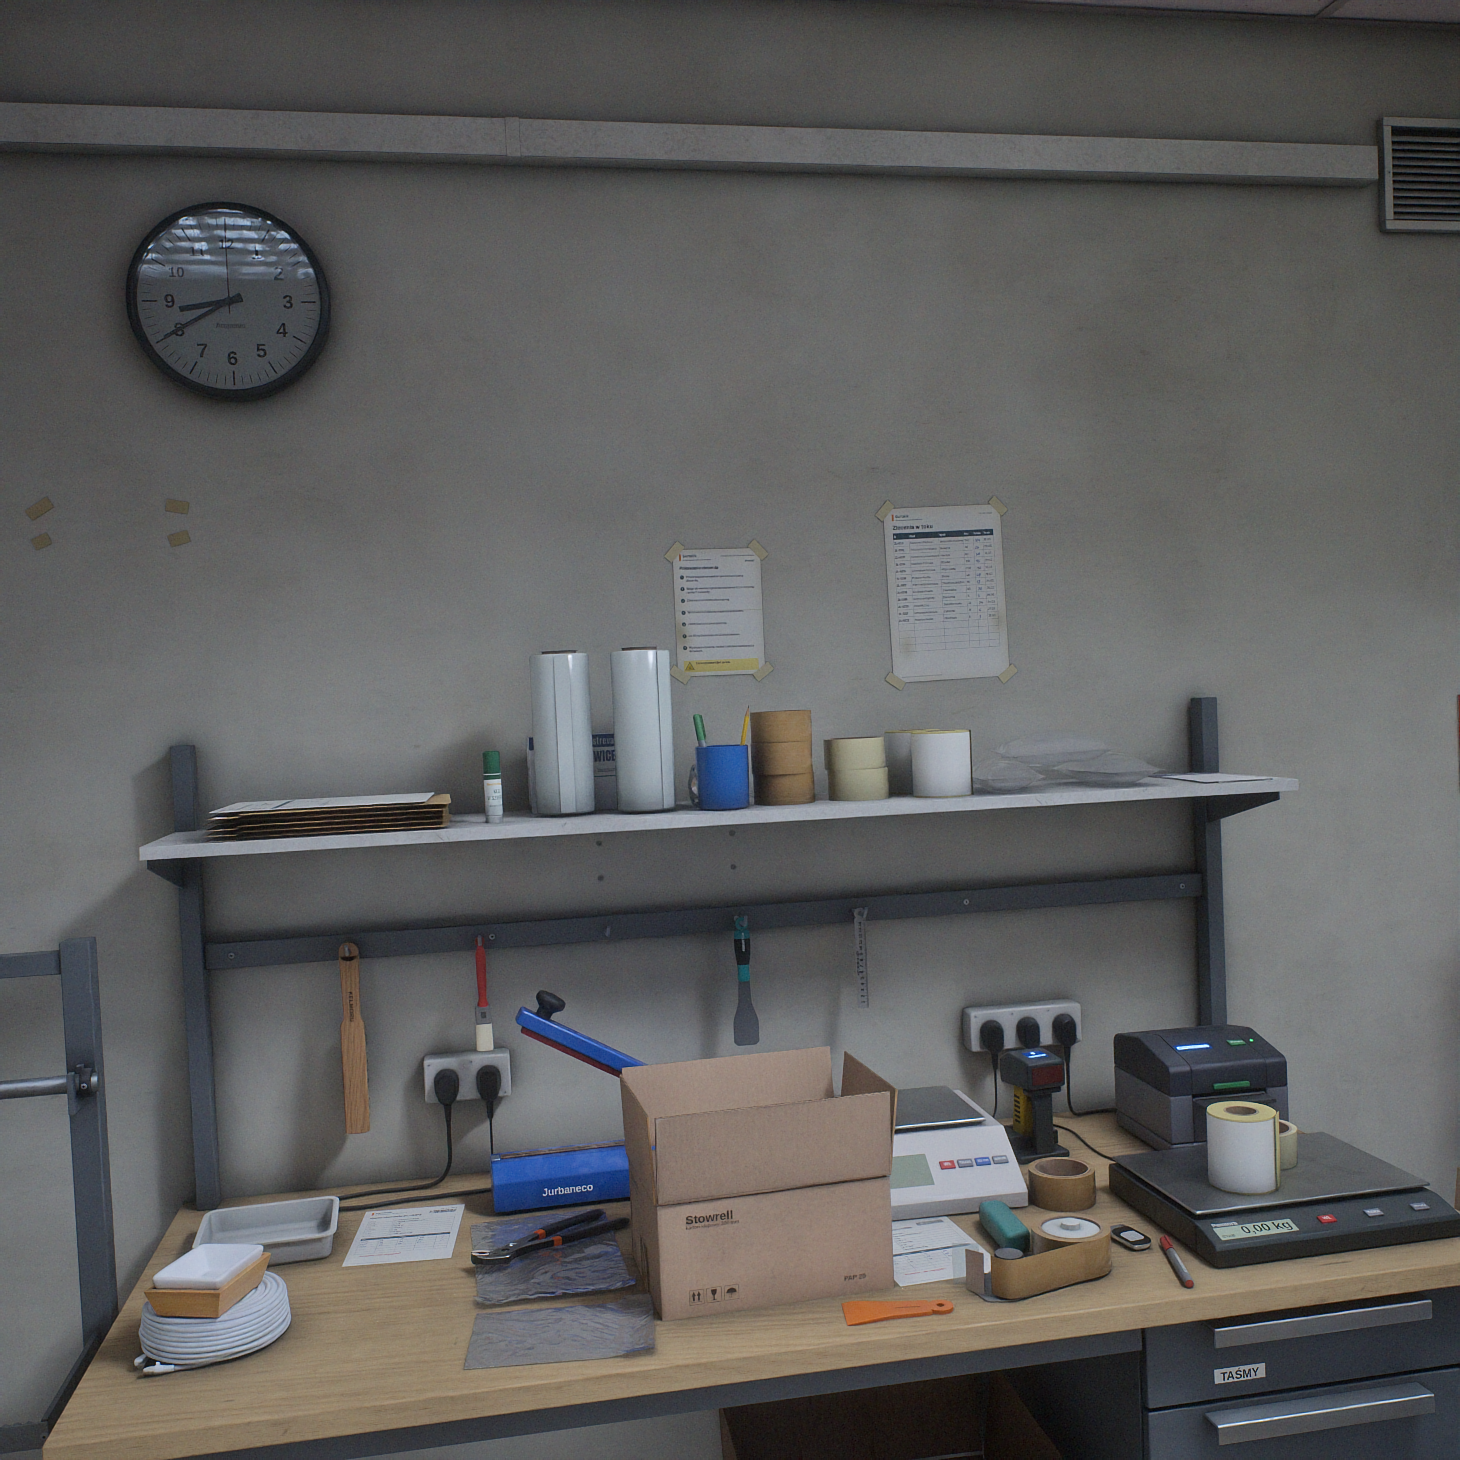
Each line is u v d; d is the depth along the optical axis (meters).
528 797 2.312
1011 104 2.434
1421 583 2.604
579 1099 2.341
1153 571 2.505
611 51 2.306
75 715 2.181
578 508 2.315
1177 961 2.533
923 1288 1.786
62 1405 1.784
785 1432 2.152
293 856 2.246
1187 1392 1.775
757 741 2.180
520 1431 1.626
